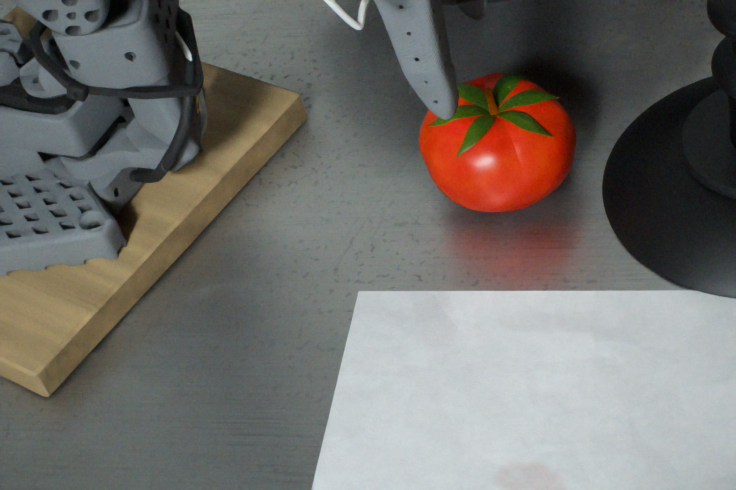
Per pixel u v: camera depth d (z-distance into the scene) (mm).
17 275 657
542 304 611
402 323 619
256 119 689
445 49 569
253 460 591
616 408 572
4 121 638
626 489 549
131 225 662
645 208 618
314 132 701
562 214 639
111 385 629
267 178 688
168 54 603
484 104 629
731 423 558
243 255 661
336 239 656
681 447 556
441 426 583
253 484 584
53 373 627
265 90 701
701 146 614
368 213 662
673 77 677
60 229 646
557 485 556
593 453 562
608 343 592
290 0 766
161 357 633
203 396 616
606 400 575
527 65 701
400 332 616
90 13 570
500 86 631
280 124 691
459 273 630
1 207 664
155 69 597
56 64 606
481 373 595
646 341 589
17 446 619
